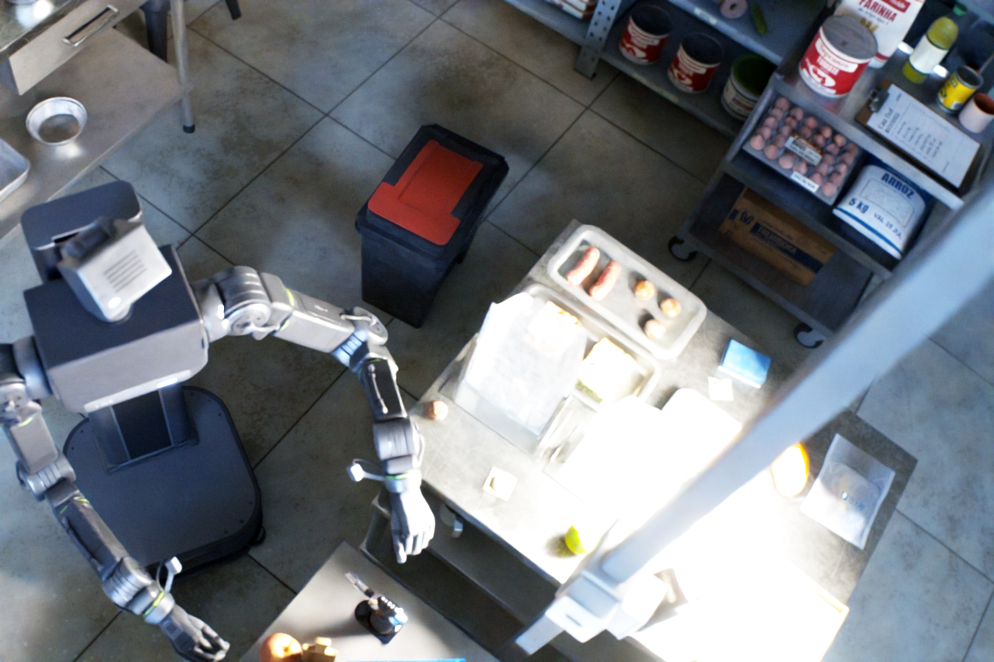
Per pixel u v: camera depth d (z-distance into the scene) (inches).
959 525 107.88
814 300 114.39
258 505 94.68
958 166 89.90
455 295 118.46
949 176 89.14
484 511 70.40
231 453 96.98
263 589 100.62
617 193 127.37
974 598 103.63
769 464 37.88
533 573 82.09
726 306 120.19
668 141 132.32
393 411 67.05
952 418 114.67
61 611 98.14
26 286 115.65
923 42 91.54
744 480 39.81
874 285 123.38
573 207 125.79
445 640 75.96
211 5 139.22
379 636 75.63
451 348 115.05
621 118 133.67
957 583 104.43
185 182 123.98
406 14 140.52
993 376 117.99
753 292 121.47
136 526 92.91
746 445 38.07
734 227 115.43
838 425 75.26
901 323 28.32
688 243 118.41
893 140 90.71
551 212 125.17
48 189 111.16
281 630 75.62
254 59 134.55
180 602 99.44
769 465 37.93
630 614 55.71
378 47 136.98
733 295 121.04
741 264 116.11
